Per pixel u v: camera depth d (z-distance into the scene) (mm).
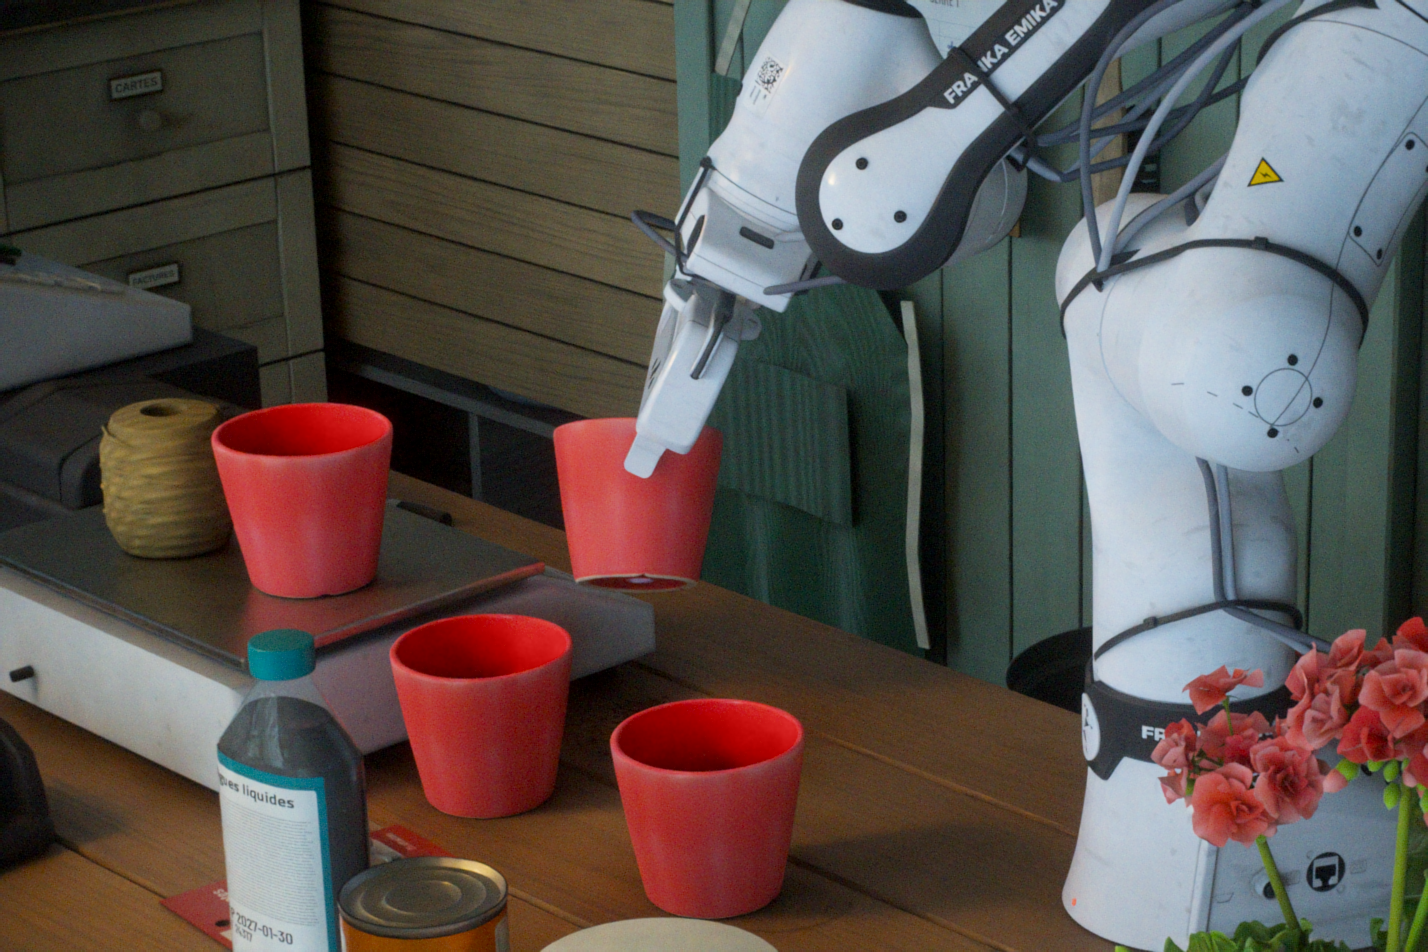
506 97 4752
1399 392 3722
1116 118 3836
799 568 4426
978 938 2031
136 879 2123
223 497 2316
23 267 2720
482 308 4908
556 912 2072
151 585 2274
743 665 2413
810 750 2278
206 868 2131
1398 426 3735
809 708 2342
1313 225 1866
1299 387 1834
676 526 2265
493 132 4791
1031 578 4232
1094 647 2008
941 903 2070
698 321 2151
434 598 2247
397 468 5692
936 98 2041
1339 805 2002
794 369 4331
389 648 2238
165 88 4807
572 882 2104
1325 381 1840
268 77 4911
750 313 2244
